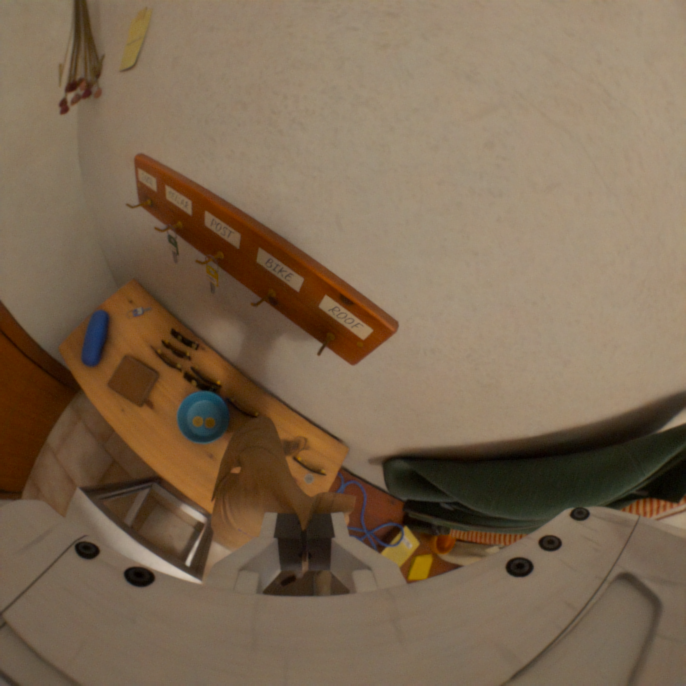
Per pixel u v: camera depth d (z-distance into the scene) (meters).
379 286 0.218
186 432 0.427
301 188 0.180
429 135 0.111
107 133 0.192
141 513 0.734
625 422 0.141
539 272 0.133
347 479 0.844
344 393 0.405
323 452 0.553
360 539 0.721
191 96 0.132
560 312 0.140
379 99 0.104
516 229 0.124
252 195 0.205
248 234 0.222
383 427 0.433
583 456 0.169
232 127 0.154
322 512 0.082
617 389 0.134
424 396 0.304
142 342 0.481
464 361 0.229
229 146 0.171
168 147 0.192
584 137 0.051
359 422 0.468
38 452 0.486
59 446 0.620
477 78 0.066
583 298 0.121
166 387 0.466
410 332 0.239
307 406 0.544
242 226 0.218
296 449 0.530
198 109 0.145
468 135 0.099
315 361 0.374
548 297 0.140
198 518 0.775
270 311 0.336
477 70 0.061
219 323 0.460
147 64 0.084
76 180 0.334
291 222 0.211
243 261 0.257
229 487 0.199
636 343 0.099
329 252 0.217
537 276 0.136
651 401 0.100
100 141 0.212
